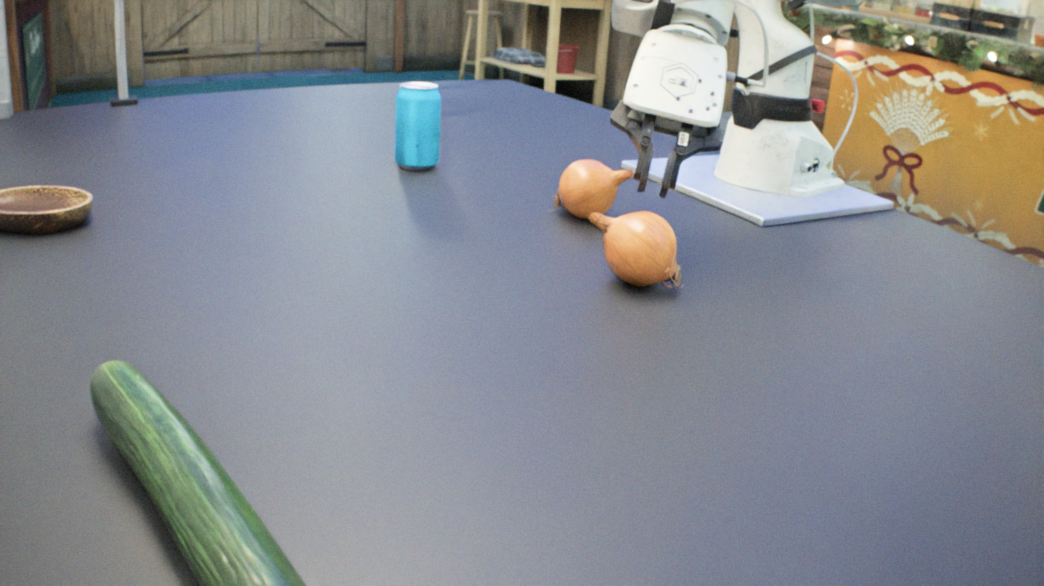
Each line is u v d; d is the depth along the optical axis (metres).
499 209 0.992
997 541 0.433
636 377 0.610
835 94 3.880
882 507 0.466
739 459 0.512
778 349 0.670
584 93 5.987
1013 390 0.620
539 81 6.516
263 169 1.113
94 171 1.075
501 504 0.456
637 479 0.487
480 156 1.251
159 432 0.420
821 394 0.600
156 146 1.227
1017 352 0.693
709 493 0.476
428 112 1.108
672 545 0.430
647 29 0.844
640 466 0.500
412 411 0.544
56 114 1.482
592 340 0.665
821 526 0.448
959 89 3.244
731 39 5.851
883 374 0.637
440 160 1.211
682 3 0.785
